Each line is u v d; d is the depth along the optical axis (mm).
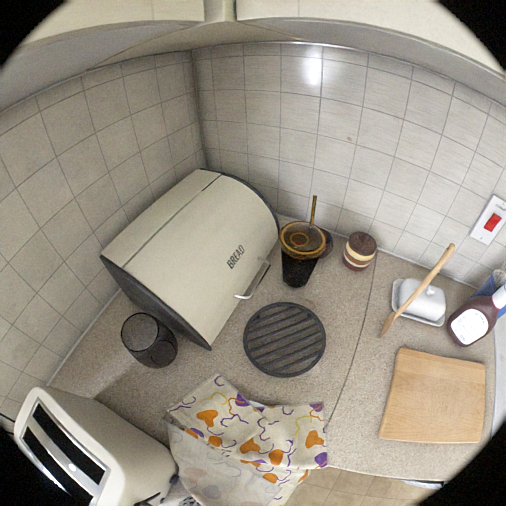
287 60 401
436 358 372
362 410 343
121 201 492
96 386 374
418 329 451
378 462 251
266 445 307
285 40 352
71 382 367
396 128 394
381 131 420
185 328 400
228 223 516
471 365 329
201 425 330
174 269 416
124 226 526
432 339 423
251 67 448
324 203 643
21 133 206
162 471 211
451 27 71
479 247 426
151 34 155
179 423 336
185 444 300
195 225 481
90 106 312
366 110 405
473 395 274
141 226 467
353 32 162
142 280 384
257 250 568
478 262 452
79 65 178
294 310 525
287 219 745
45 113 232
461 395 287
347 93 399
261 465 278
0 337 229
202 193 546
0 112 151
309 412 357
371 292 543
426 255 559
